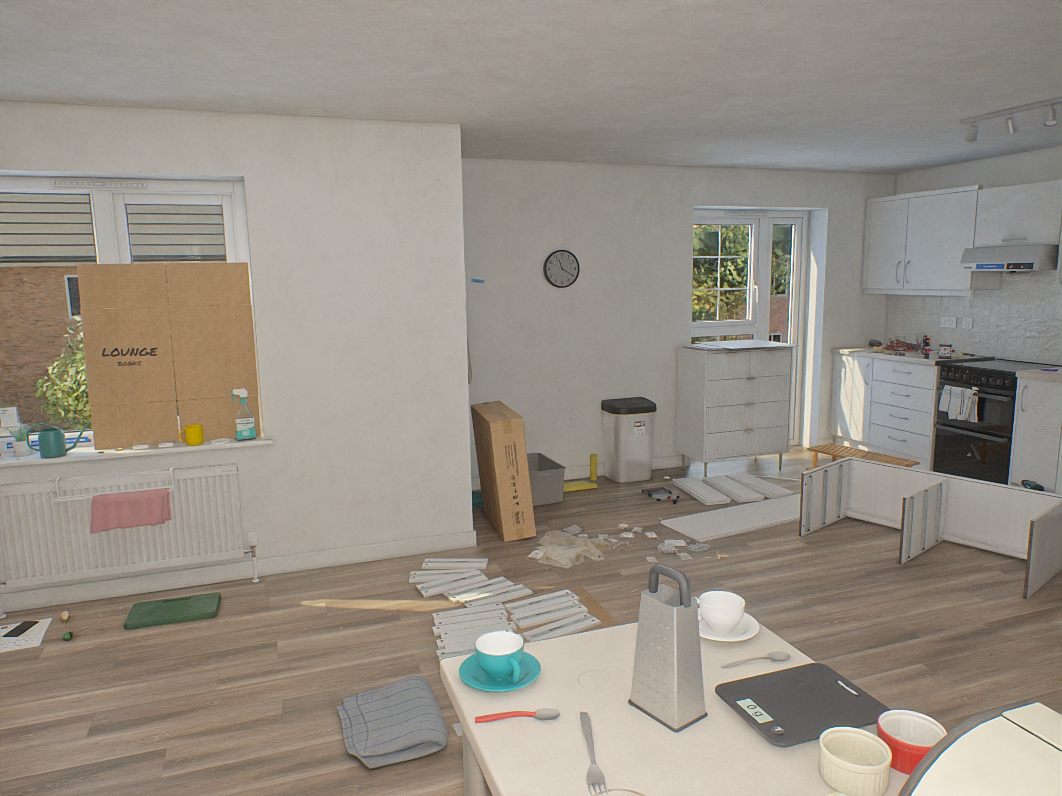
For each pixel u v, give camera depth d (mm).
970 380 5252
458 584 3821
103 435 3762
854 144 4903
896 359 5820
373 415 4107
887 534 4495
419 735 2488
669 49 2740
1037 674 2927
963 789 795
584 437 5817
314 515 4081
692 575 3938
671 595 1170
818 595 3670
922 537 4159
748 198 5987
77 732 2658
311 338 3937
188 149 3614
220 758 2500
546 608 3534
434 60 2828
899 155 5416
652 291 5825
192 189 3823
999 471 5090
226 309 3916
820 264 6391
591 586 3822
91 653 3222
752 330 6460
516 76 3076
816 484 4530
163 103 3439
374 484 4167
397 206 3983
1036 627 3307
